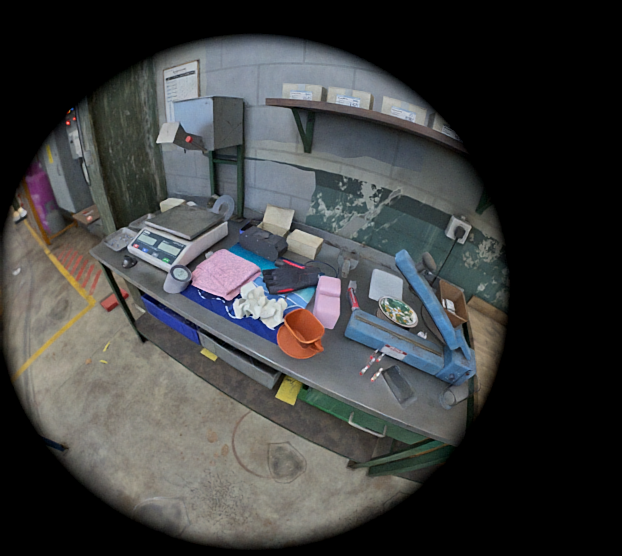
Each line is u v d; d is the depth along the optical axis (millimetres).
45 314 1642
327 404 616
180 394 1272
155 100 952
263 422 1170
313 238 928
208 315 691
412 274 429
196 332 1207
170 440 1058
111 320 1658
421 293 439
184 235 830
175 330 1386
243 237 922
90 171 963
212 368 1208
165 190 1383
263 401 1078
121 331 1587
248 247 937
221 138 769
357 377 543
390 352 563
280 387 1135
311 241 909
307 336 611
